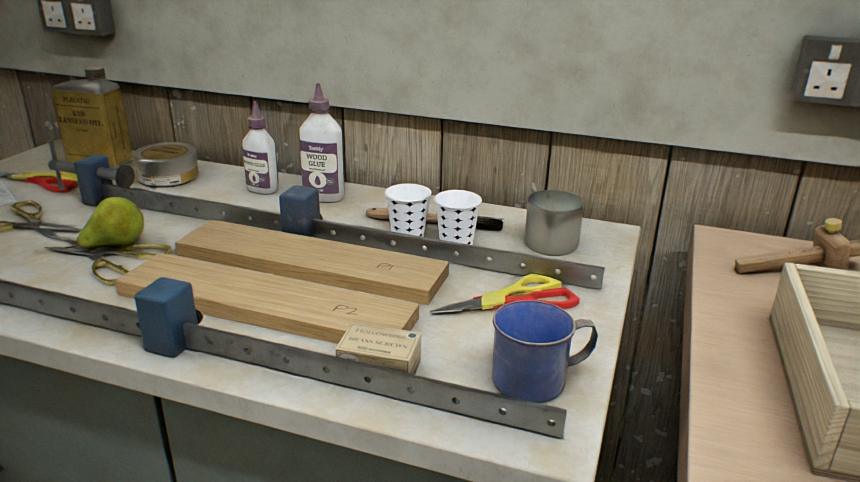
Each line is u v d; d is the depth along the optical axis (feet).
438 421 2.377
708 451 2.178
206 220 3.809
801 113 3.401
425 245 3.405
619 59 3.576
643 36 3.493
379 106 4.132
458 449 2.258
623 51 3.554
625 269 3.391
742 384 2.487
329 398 2.476
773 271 3.262
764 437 2.240
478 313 3.004
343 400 2.467
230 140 4.670
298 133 4.472
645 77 3.571
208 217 3.789
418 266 3.225
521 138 3.993
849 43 3.111
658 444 4.547
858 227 3.593
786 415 2.339
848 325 2.772
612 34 3.537
